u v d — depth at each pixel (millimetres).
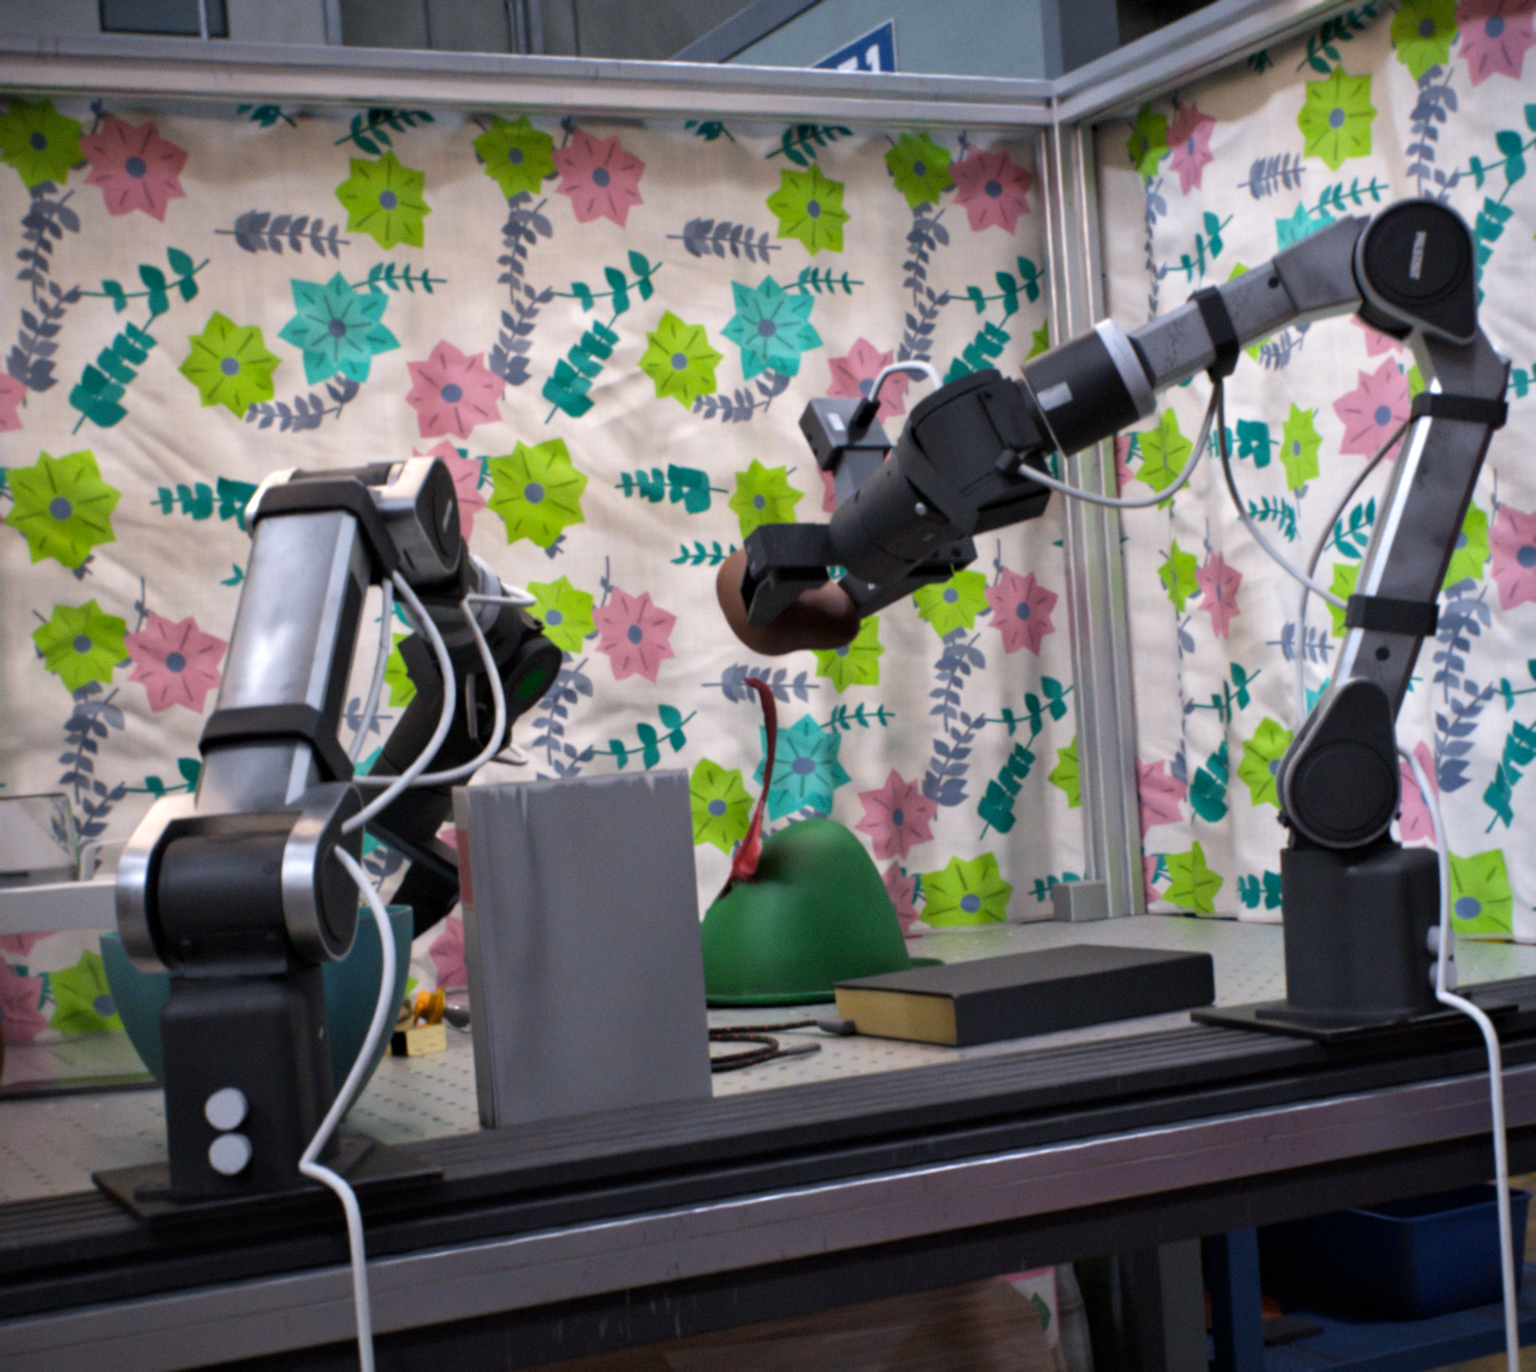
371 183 2131
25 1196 1328
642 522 2245
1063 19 2504
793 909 1931
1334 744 1359
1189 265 2297
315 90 2055
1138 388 1380
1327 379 2114
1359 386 2095
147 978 1431
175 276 2067
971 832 2393
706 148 2270
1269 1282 3086
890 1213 1209
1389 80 2025
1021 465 1378
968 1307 2500
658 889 1469
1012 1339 2520
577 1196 1153
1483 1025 1310
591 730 2212
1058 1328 2577
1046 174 2390
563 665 2209
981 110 2329
